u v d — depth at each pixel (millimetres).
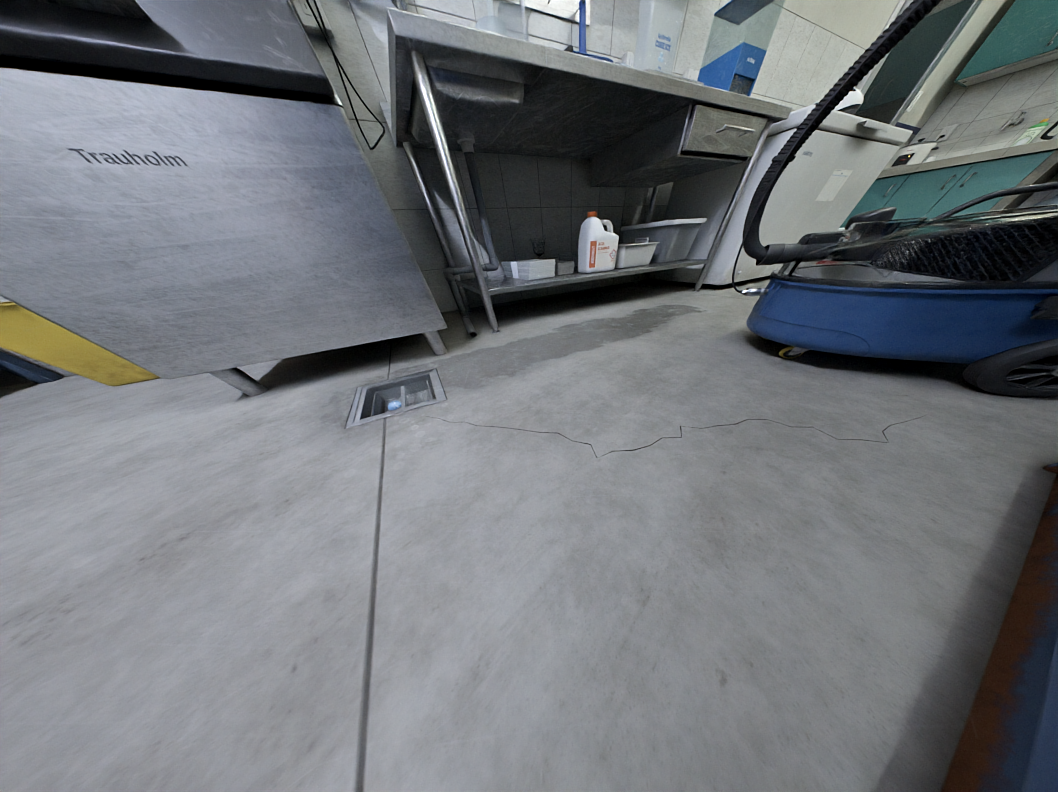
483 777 156
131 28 285
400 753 166
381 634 219
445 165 595
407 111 662
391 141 859
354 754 167
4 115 289
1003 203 1769
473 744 167
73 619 245
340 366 792
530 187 1137
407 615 229
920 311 407
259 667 206
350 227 485
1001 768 137
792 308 529
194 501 362
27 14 259
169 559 290
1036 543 241
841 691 175
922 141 1993
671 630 209
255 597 251
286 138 385
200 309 469
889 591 221
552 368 670
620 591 234
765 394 497
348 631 223
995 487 297
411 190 966
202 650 218
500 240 1234
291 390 664
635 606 224
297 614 236
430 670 198
